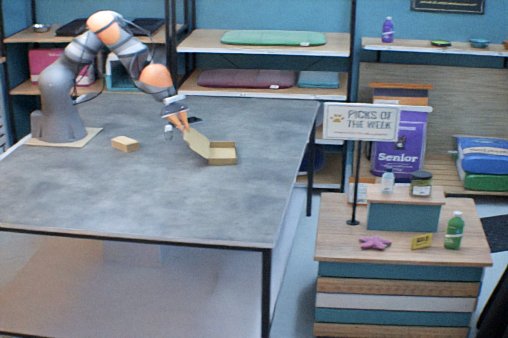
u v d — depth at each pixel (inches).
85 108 168.25
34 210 116.82
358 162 131.87
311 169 181.84
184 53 210.79
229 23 205.25
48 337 123.69
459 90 206.94
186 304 134.65
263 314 114.58
